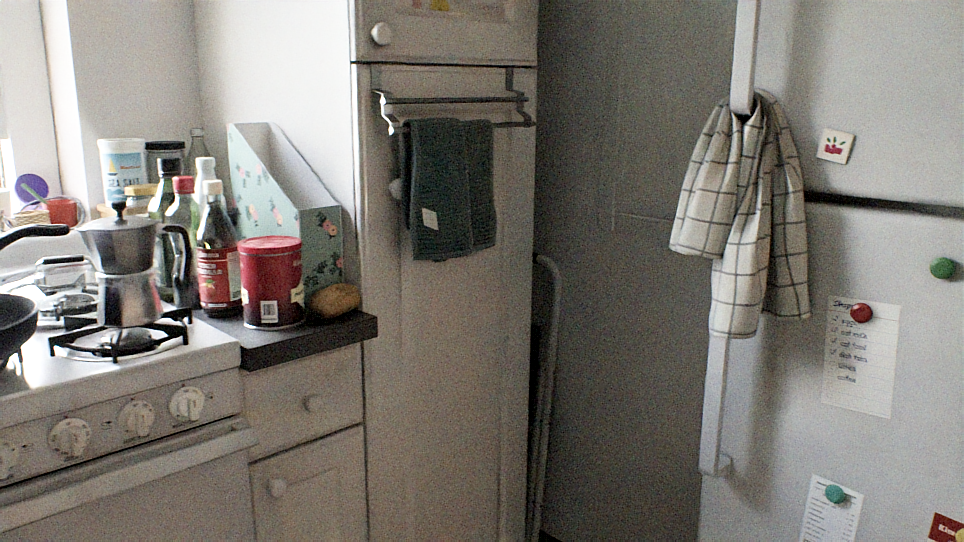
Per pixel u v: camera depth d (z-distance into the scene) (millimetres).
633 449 1820
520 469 1763
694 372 1661
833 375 1128
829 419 1144
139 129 1612
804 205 1122
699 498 1706
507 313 1634
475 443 1634
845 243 1085
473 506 1668
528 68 1570
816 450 1167
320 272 1340
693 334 1647
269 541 1301
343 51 1273
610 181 1731
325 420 1339
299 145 1422
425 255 1321
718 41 1491
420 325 1459
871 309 1069
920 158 996
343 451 1380
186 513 1144
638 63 1630
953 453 1026
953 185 973
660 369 1725
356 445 1400
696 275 1618
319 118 1358
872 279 1066
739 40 1089
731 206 1124
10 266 1421
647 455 1792
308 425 1315
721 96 1506
